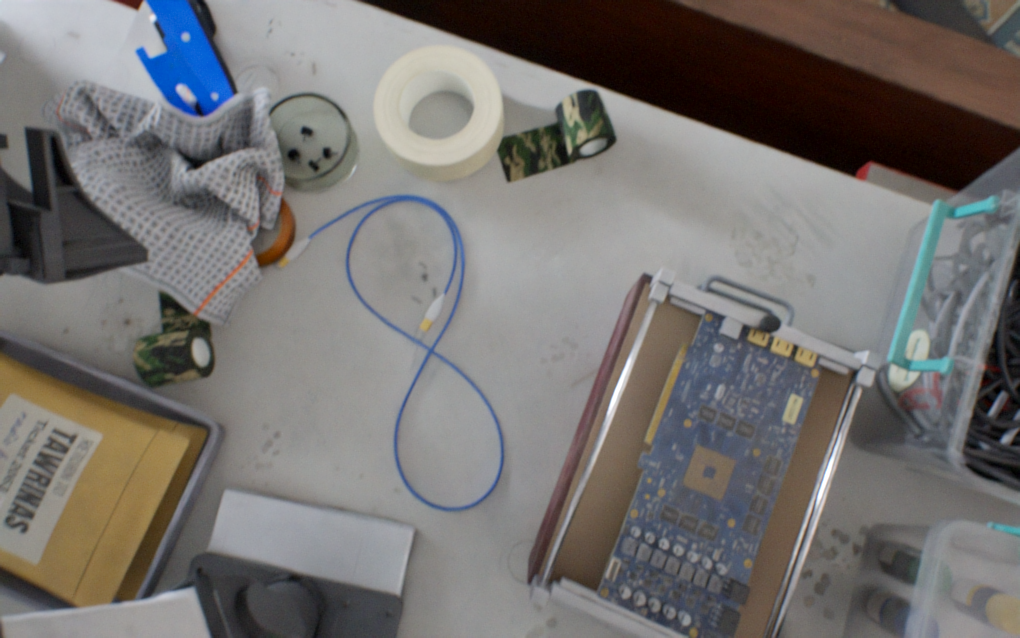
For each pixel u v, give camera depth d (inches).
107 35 26.65
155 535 21.74
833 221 23.90
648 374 19.64
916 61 22.81
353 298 23.75
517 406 22.96
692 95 28.75
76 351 23.60
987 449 18.35
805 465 19.09
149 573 20.71
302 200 24.43
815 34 23.06
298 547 21.60
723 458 18.17
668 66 27.45
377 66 25.32
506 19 29.18
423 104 25.01
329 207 24.37
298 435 22.93
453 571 22.04
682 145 24.52
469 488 22.51
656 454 18.21
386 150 24.72
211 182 21.30
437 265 23.90
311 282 23.88
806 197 24.08
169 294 23.82
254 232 23.28
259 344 23.52
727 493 18.01
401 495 22.51
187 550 22.33
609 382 19.63
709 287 22.46
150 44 25.67
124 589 21.43
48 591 21.38
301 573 21.38
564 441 22.72
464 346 23.36
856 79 23.45
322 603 20.76
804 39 23.04
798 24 23.14
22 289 24.04
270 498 21.94
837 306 23.36
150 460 20.97
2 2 27.01
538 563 18.82
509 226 24.10
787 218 23.95
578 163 24.48
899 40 22.96
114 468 20.75
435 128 24.83
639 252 23.84
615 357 19.80
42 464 20.61
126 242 17.79
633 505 17.99
